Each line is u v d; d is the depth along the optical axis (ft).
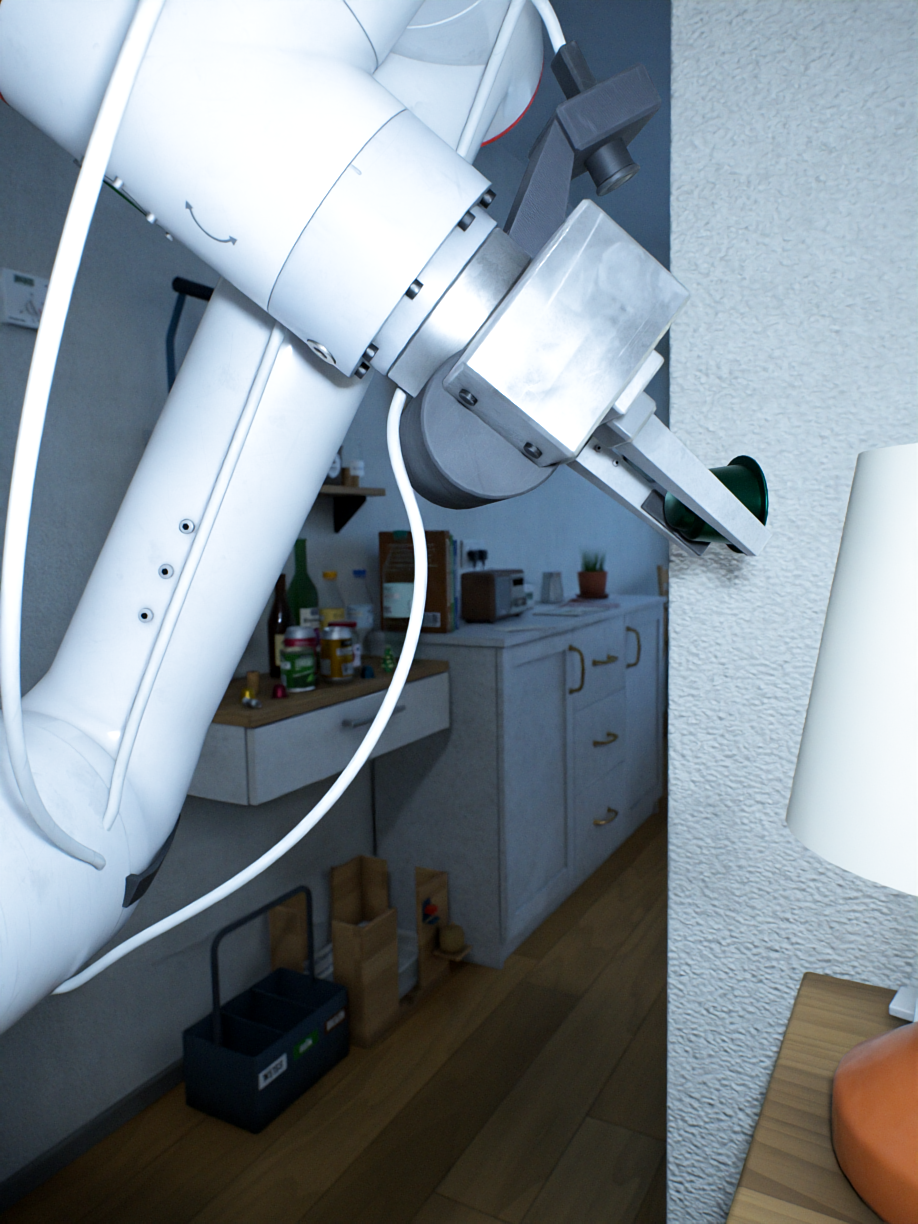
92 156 0.599
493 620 7.951
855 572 0.983
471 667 7.060
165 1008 5.684
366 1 0.830
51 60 0.796
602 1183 4.818
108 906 1.111
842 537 1.045
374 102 0.843
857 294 1.470
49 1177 4.921
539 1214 4.607
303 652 5.598
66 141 0.867
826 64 1.462
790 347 1.528
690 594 1.653
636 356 0.822
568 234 0.801
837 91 1.458
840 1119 1.073
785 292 1.525
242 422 1.042
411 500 1.001
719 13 1.537
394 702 1.009
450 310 0.882
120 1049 5.377
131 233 5.277
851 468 1.498
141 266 5.349
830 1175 1.088
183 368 1.196
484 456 0.895
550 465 0.911
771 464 1.561
